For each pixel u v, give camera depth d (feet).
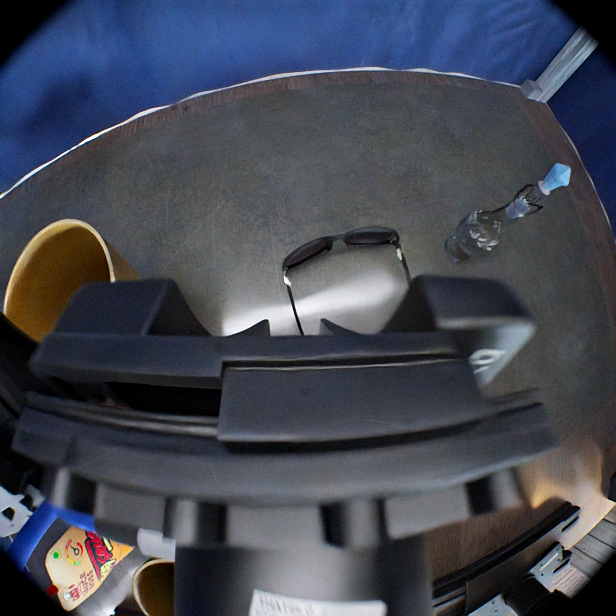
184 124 1.179
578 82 0.967
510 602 0.638
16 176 1.083
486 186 1.181
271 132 1.177
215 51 0.969
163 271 1.068
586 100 0.984
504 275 1.115
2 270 1.039
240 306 1.058
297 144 1.170
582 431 1.016
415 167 1.174
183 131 1.172
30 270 0.589
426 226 1.131
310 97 1.221
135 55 0.818
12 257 1.053
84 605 0.735
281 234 1.103
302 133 1.181
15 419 0.171
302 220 1.114
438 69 1.293
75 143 1.145
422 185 1.161
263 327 0.407
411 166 1.174
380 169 1.164
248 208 1.116
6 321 0.217
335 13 0.878
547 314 1.097
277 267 1.083
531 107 1.333
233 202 1.118
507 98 1.319
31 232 1.077
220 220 1.105
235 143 1.164
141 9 0.588
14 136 0.816
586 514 0.927
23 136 0.857
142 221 1.097
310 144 1.172
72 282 0.768
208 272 1.073
